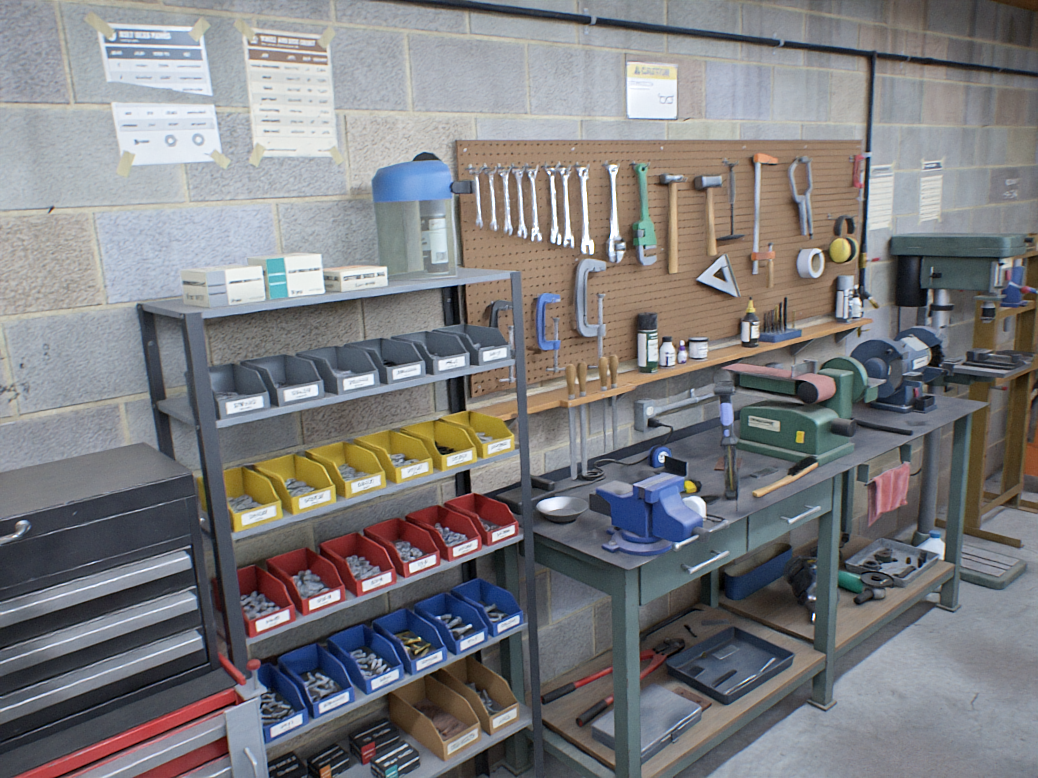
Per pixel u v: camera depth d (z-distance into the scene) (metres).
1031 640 3.332
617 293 2.765
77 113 1.709
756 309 3.280
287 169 2.010
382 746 2.266
